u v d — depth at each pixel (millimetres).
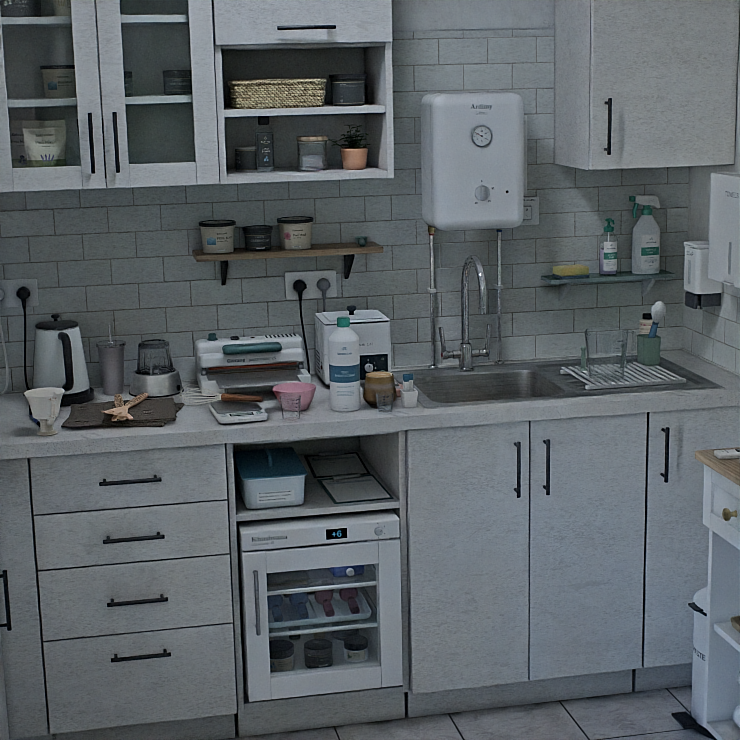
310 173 3835
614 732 3857
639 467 3886
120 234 4035
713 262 3981
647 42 3911
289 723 3900
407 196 4183
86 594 3639
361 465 4117
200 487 3643
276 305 4170
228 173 3901
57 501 3574
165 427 3632
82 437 3552
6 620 3461
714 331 4225
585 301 4365
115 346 3965
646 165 3984
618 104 3931
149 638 3698
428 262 4237
